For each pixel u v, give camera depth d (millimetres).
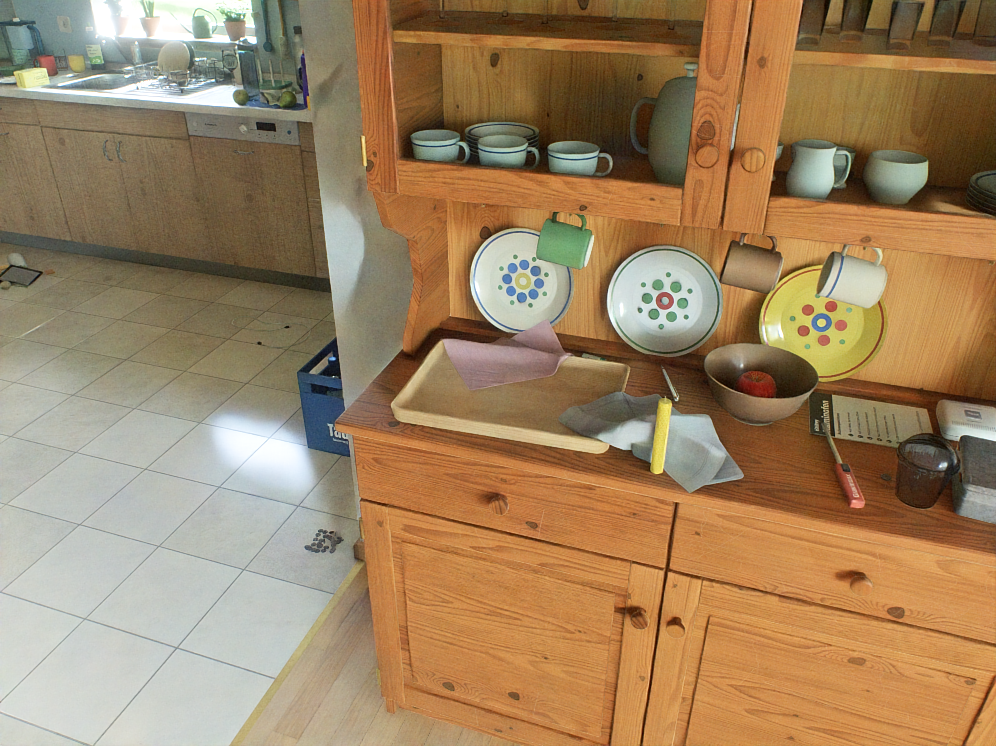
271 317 3732
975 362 1485
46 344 3501
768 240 1502
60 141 3994
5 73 4084
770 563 1303
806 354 1551
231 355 3415
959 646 1262
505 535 1466
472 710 1753
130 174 3951
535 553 1463
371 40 1243
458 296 1783
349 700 1931
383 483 1503
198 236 4000
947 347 1489
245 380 3236
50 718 1884
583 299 1686
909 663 1315
